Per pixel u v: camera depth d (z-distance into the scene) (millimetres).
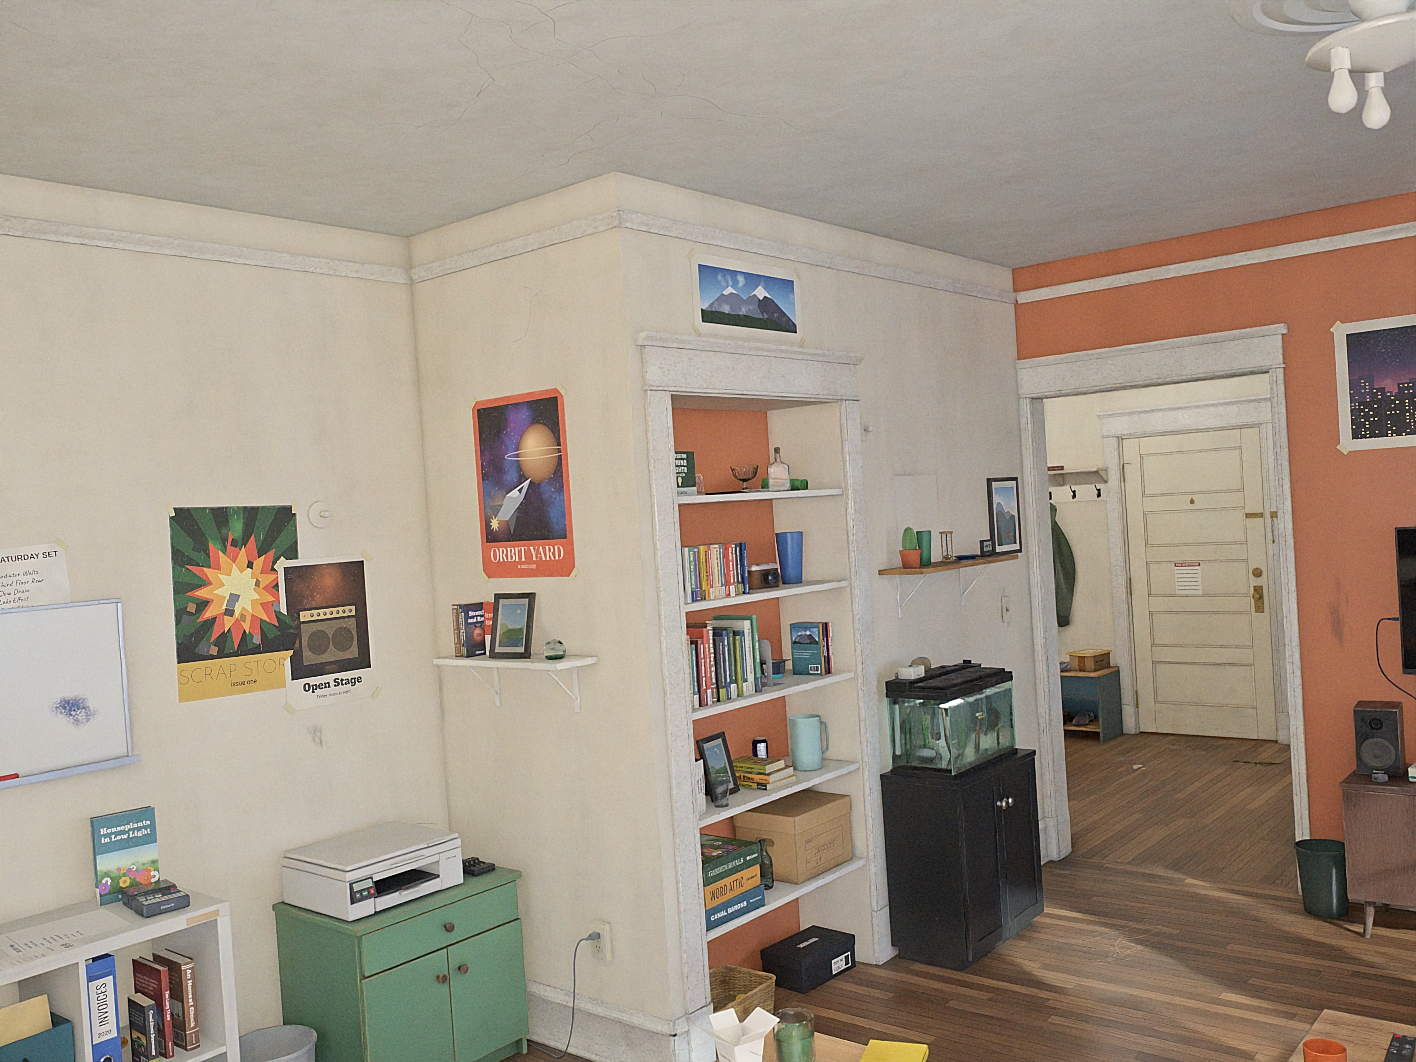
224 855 3698
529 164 3521
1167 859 5586
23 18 2347
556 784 3966
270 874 3810
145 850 3384
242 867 3740
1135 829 6104
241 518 3782
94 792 3413
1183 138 3696
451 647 4275
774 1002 4266
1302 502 4932
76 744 3370
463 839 4292
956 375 5226
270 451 3867
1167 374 5228
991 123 3420
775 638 4715
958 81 3054
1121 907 4993
